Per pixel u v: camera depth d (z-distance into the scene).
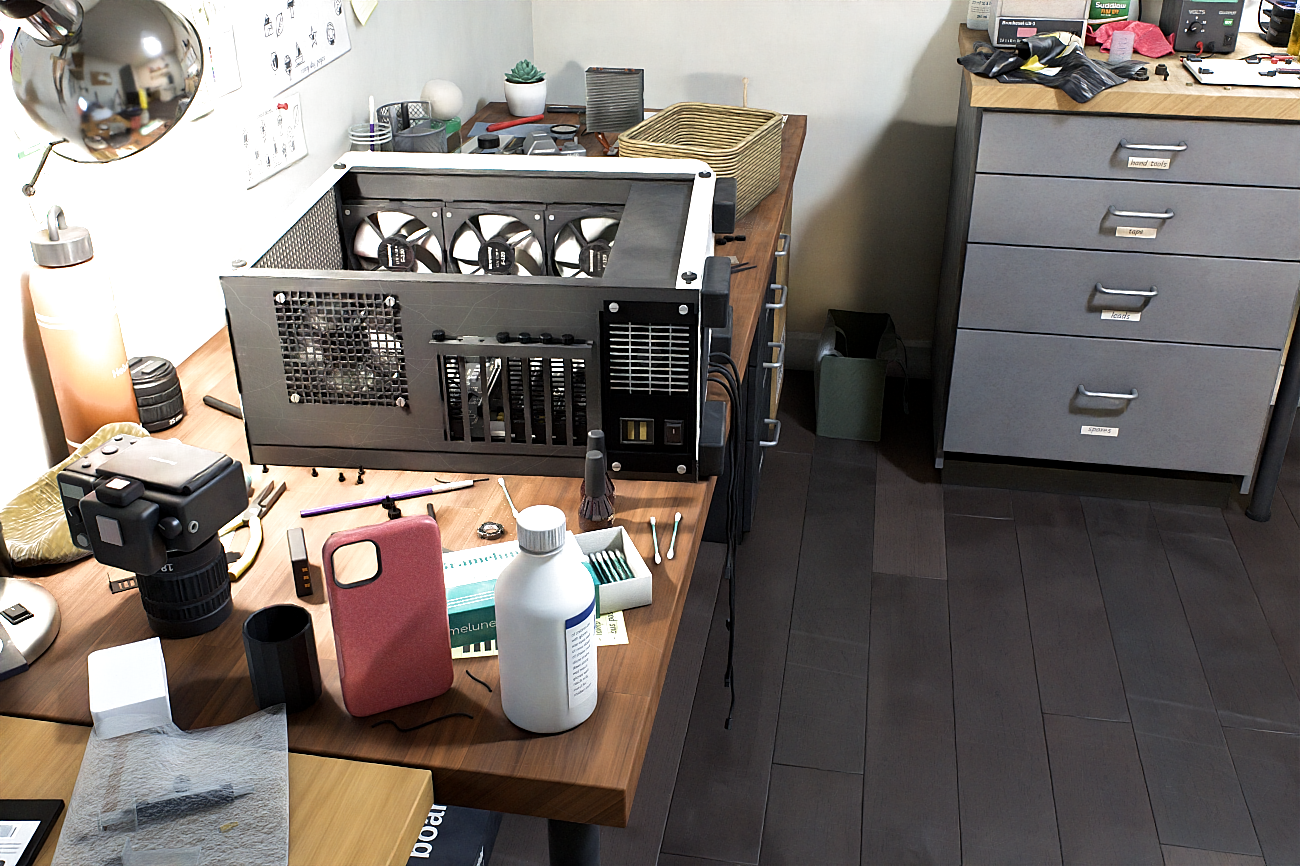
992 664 2.186
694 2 2.870
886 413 3.014
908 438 2.904
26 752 0.921
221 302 1.621
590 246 1.505
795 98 2.929
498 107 2.578
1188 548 2.502
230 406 1.381
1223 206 2.301
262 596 1.087
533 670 0.904
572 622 0.892
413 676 0.951
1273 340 2.398
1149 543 2.518
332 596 0.892
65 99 0.956
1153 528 2.567
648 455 1.243
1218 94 2.207
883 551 2.495
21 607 1.032
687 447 1.240
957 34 2.803
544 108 2.530
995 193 2.362
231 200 1.626
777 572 2.431
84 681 0.988
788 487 2.712
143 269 1.440
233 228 1.637
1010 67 2.314
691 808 1.889
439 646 0.949
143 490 0.965
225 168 1.604
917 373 3.174
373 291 1.188
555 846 0.969
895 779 1.942
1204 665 2.182
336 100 1.917
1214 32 2.480
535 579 0.885
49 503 1.199
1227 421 2.487
